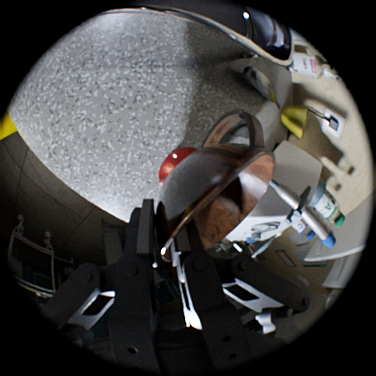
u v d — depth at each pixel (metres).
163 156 0.106
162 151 0.102
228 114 0.053
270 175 0.077
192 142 0.112
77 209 0.844
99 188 0.088
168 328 1.717
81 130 0.053
